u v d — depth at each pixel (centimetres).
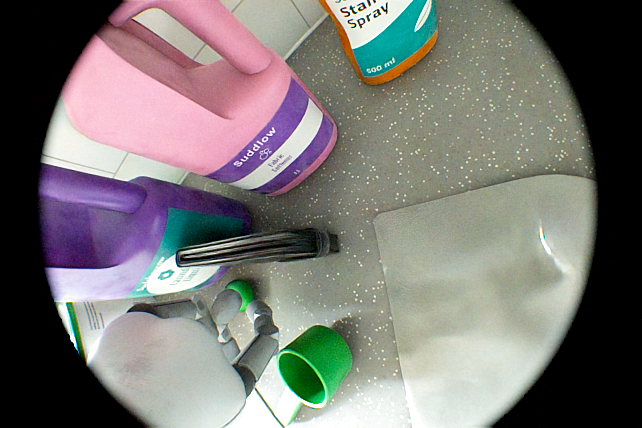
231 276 28.7
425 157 21.1
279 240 15.7
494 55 19.5
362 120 24.4
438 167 20.5
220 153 17.0
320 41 28.6
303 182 26.3
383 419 18.8
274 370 24.2
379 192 22.4
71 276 14.4
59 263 13.7
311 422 21.5
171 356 9.6
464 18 21.1
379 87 24.1
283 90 16.3
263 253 15.8
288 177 23.8
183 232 20.3
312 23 28.9
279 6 25.1
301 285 24.4
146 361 9.1
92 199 15.0
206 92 15.7
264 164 20.4
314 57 28.5
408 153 21.8
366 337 20.8
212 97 15.5
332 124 23.4
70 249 15.0
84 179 14.4
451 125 20.5
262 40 27.3
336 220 23.9
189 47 23.4
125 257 17.2
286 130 18.6
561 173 16.1
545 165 16.7
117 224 17.8
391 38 18.6
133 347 9.4
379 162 22.9
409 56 21.1
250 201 29.3
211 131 15.1
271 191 25.2
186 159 16.2
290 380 19.7
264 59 15.4
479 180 18.9
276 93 16.0
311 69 28.4
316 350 17.8
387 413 18.8
